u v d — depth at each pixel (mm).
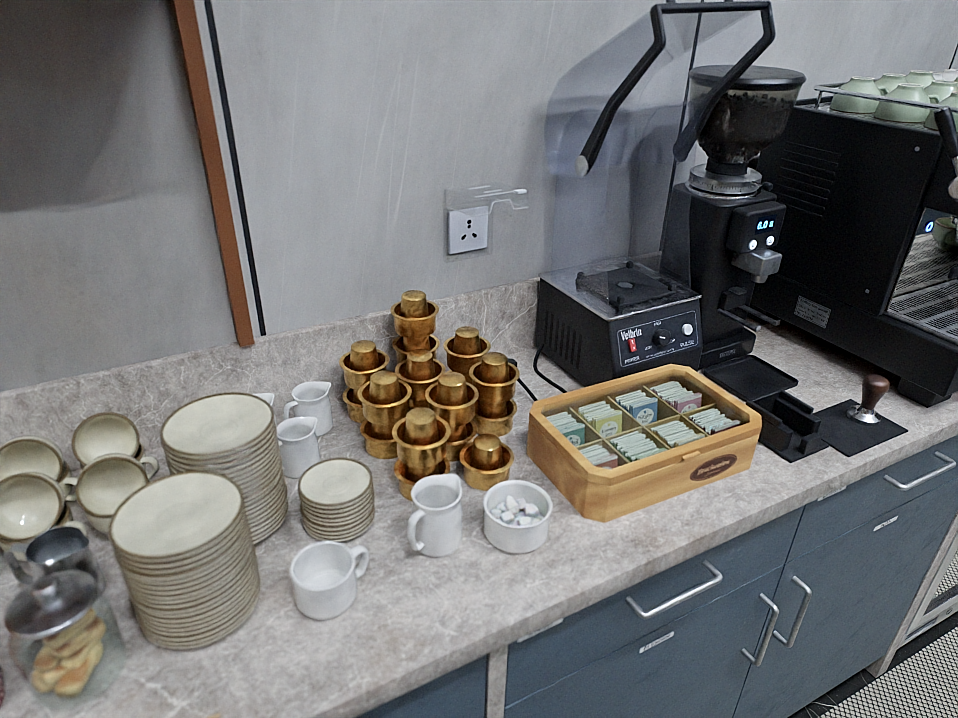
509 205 1349
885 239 1308
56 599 754
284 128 1079
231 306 1148
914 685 1881
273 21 1004
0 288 993
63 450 1123
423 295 1247
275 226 1143
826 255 1423
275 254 1165
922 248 1387
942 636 2019
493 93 1223
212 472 883
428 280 1338
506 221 1363
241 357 1198
